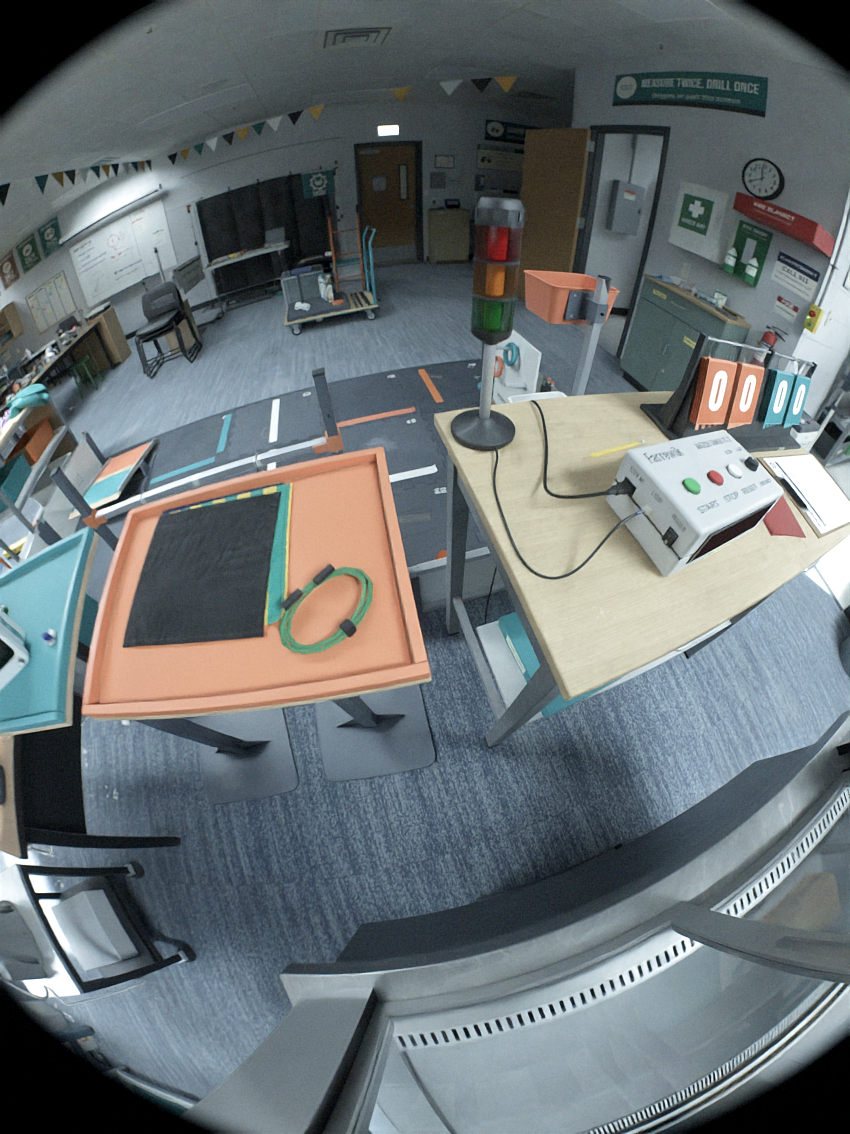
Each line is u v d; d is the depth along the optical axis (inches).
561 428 24.76
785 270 42.75
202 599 14.48
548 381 73.11
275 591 14.87
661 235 70.17
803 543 19.26
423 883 33.48
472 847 36.38
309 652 13.29
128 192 85.40
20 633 11.47
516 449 23.19
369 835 36.95
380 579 15.43
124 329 152.73
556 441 23.84
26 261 71.13
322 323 126.23
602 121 58.33
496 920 16.77
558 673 15.04
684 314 68.24
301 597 14.88
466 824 38.16
